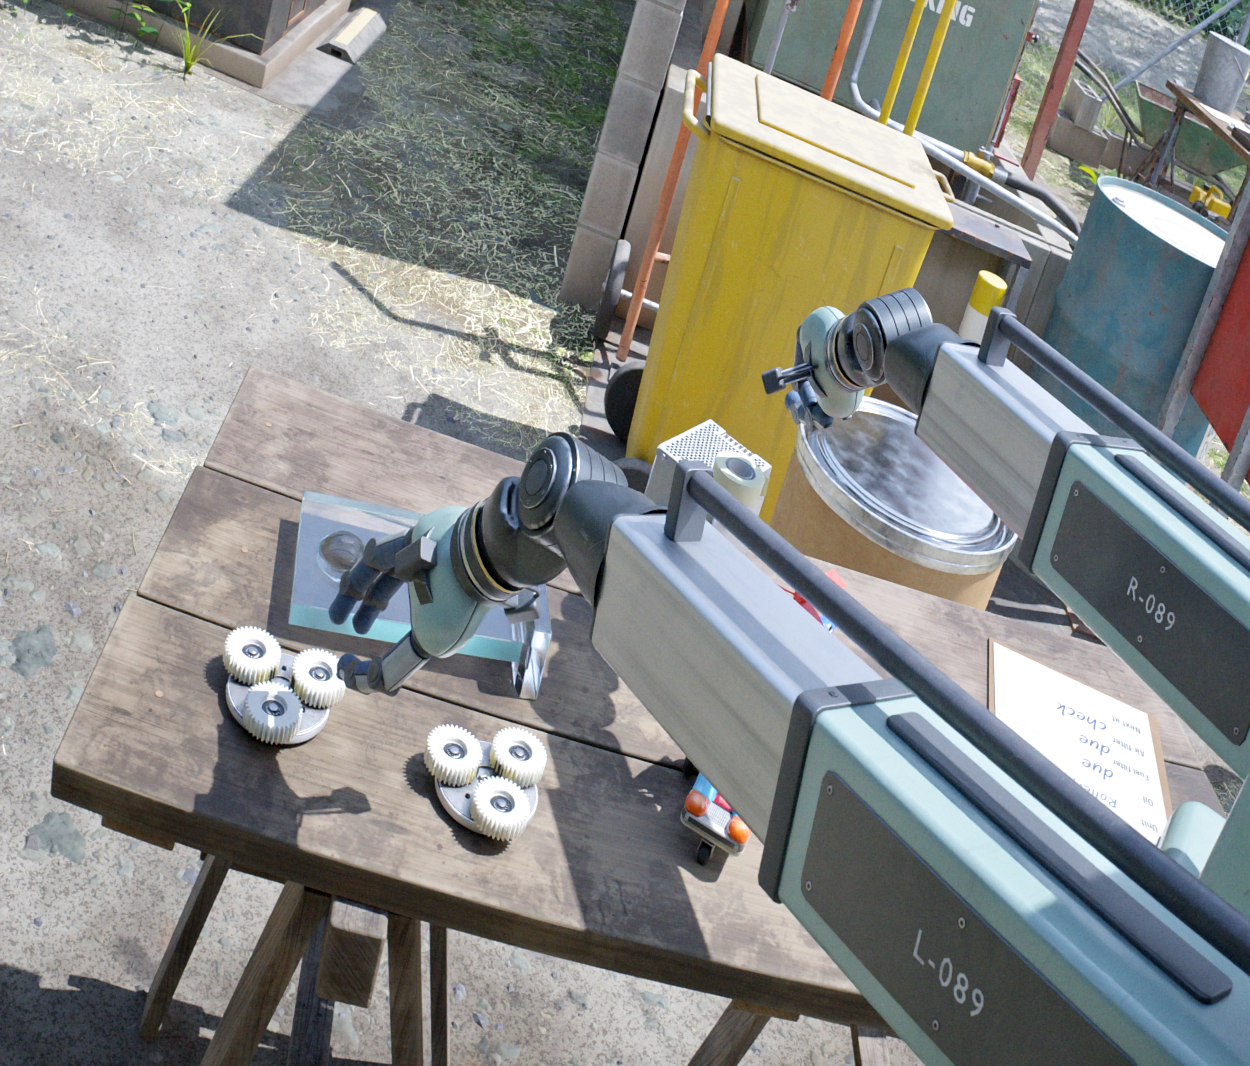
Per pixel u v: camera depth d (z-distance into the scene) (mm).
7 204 3042
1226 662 779
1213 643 789
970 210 4024
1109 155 9189
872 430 2362
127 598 1043
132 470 2473
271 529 1203
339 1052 1661
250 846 913
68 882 1670
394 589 987
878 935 552
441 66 5269
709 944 1009
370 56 5005
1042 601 3576
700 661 686
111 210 3249
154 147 3640
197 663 1021
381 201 3994
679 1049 1911
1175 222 3814
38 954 1553
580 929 971
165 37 4235
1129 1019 451
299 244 3545
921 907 534
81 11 4191
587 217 3909
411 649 910
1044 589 3639
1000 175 4193
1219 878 708
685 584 710
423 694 1118
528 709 1154
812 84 4206
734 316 2855
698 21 4667
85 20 4149
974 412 1021
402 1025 1003
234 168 3752
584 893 1002
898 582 2110
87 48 3989
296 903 955
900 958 540
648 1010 1951
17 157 3247
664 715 707
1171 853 827
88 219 3162
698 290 2830
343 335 3253
